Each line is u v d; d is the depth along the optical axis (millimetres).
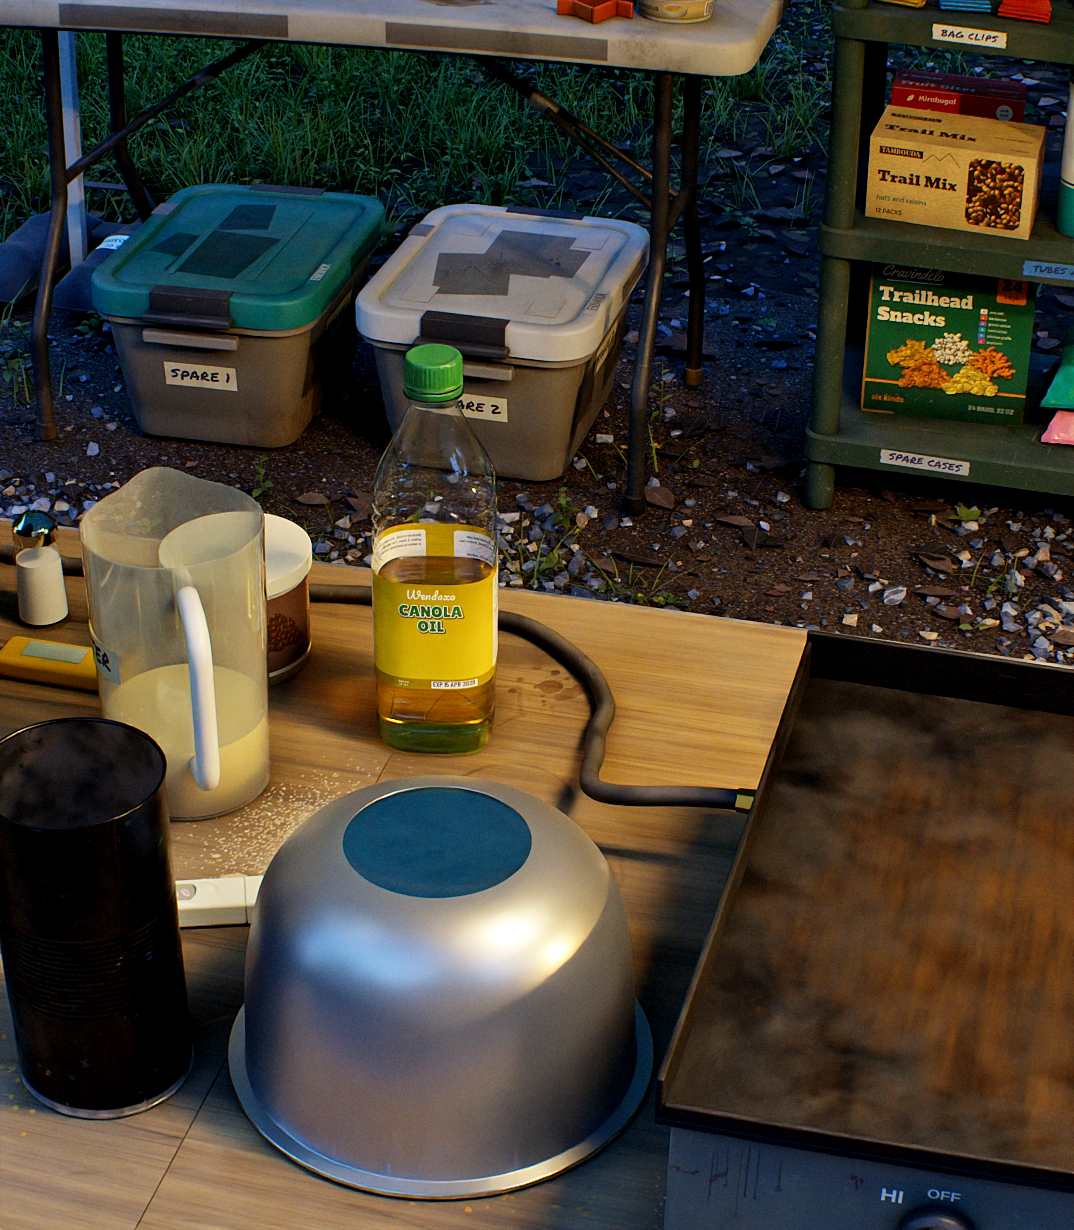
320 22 3070
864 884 1257
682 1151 1113
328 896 1210
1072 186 3167
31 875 1180
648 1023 1335
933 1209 1085
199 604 1400
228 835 1495
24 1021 1246
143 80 5126
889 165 3203
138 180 3778
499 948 1188
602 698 1614
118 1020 1232
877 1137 1087
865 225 3223
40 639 1696
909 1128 1092
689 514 3431
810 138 4843
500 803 1271
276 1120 1258
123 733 1244
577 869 1238
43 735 1245
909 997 1176
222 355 3485
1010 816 1311
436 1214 1209
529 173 4399
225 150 4588
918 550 3337
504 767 1565
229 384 3514
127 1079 1255
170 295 3420
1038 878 1261
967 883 1258
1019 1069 1128
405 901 1198
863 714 1400
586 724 1610
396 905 1197
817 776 1344
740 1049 1142
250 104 4855
